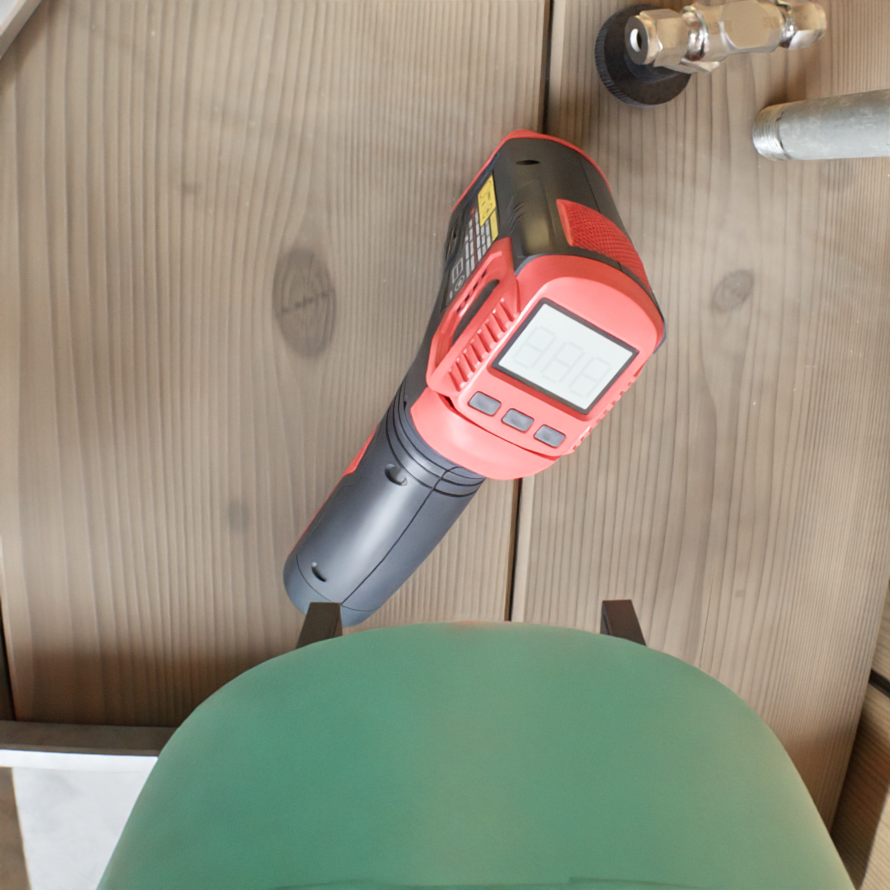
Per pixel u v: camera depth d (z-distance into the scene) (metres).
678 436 0.330
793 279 0.335
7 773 0.273
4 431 0.264
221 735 0.077
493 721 0.072
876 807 0.372
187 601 0.288
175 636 0.288
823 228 0.336
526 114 0.297
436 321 0.240
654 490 0.331
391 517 0.244
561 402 0.212
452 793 0.063
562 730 0.071
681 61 0.260
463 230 0.263
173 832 0.065
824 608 0.364
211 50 0.266
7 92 0.250
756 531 0.347
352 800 0.063
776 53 0.320
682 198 0.317
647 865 0.056
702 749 0.073
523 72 0.295
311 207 0.282
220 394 0.282
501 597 0.320
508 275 0.203
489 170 0.271
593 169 0.268
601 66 0.291
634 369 0.207
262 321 0.283
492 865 0.055
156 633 0.286
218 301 0.278
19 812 0.276
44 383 0.266
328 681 0.080
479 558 0.315
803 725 0.372
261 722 0.076
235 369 0.282
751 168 0.324
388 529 0.246
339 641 0.089
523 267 0.200
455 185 0.294
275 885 0.054
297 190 0.280
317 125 0.279
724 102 0.317
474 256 0.239
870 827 0.374
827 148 0.280
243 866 0.057
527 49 0.294
